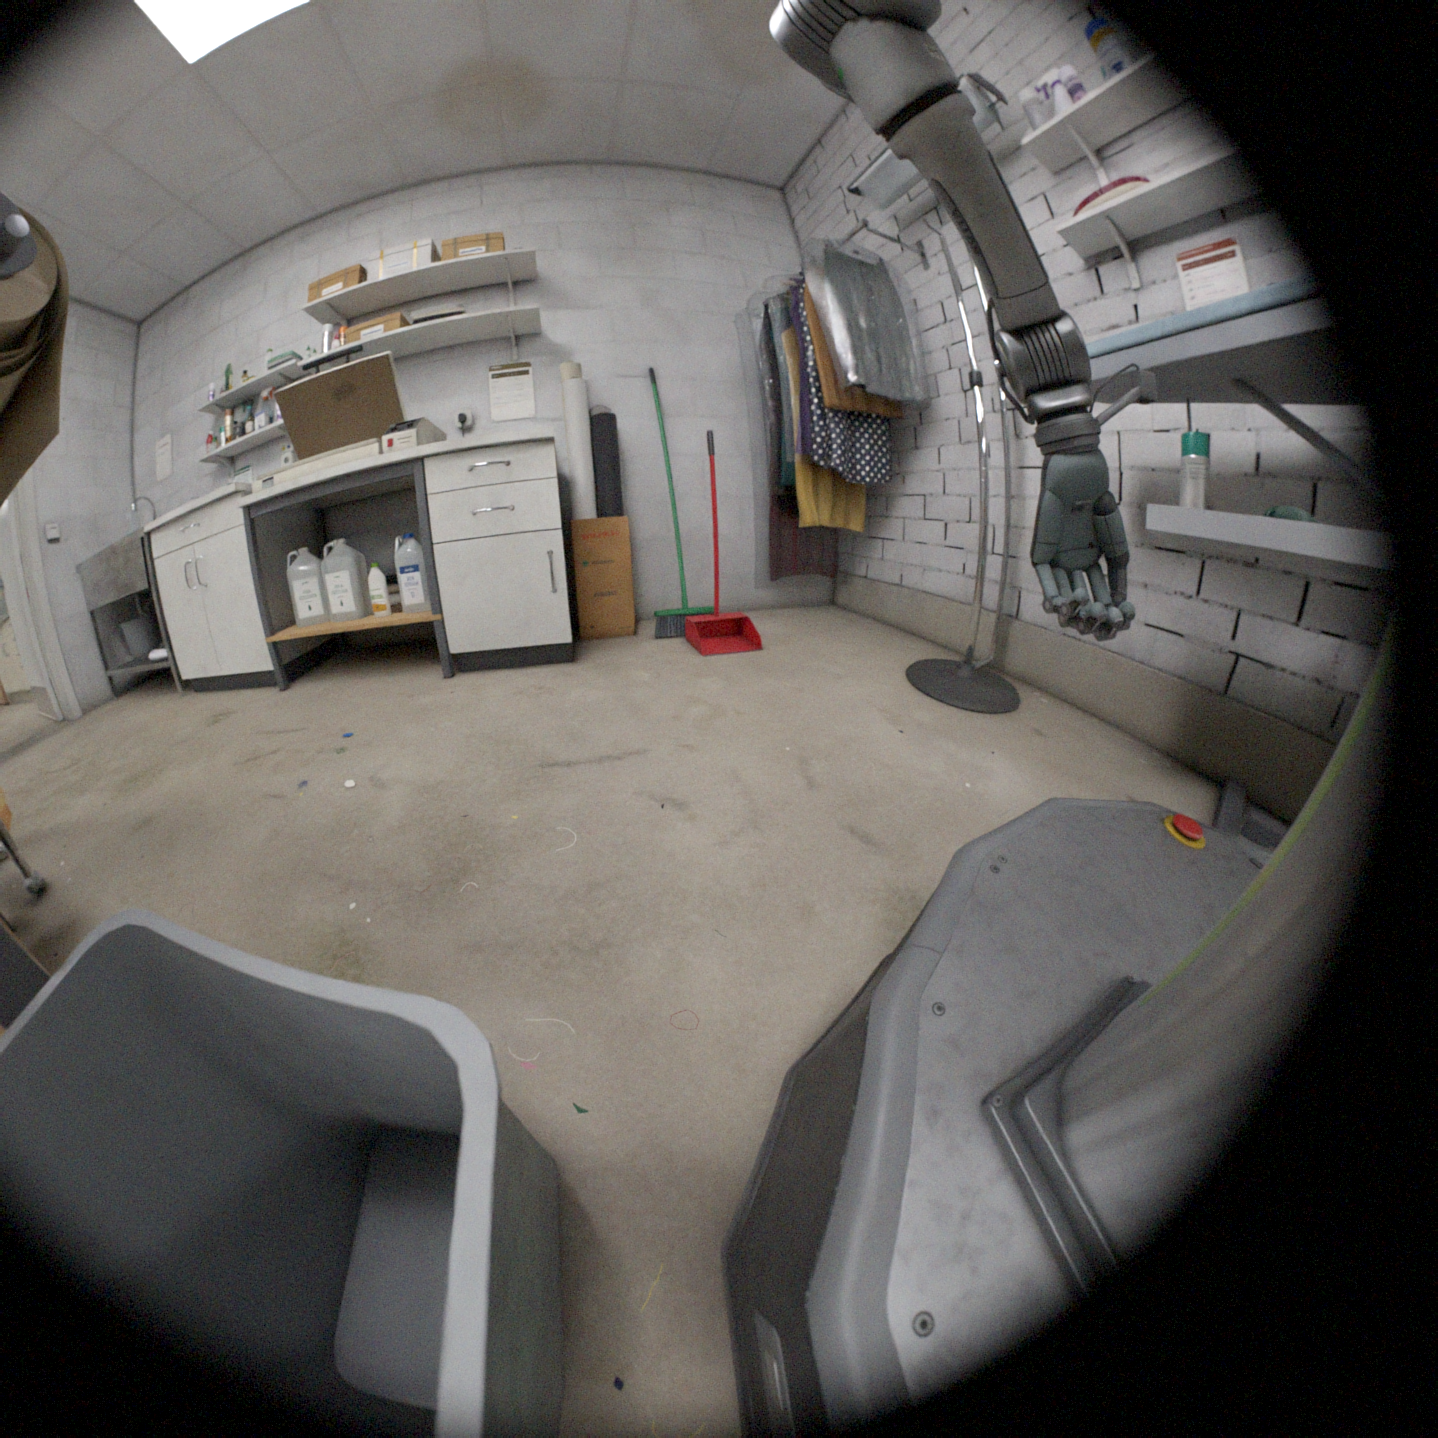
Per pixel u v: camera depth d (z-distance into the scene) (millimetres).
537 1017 307
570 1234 84
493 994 334
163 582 1176
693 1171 131
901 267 814
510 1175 58
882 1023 100
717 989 318
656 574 1912
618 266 1410
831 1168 51
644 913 441
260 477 1145
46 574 843
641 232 1337
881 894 375
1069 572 178
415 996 92
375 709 1140
